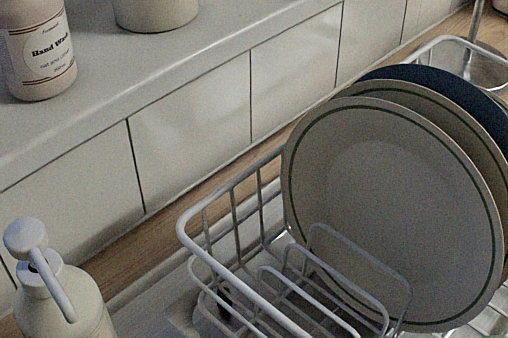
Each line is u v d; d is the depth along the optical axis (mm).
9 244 330
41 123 437
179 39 521
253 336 498
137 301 516
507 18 900
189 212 433
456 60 780
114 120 473
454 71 761
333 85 739
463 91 403
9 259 476
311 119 438
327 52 688
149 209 589
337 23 671
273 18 558
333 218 482
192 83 541
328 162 458
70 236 521
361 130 417
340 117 420
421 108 403
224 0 575
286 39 614
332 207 478
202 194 615
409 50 820
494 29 875
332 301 523
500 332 492
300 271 548
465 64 773
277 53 616
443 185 390
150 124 527
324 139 443
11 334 487
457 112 379
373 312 475
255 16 551
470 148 388
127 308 510
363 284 478
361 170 439
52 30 422
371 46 760
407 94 404
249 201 603
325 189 475
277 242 574
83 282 390
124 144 515
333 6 647
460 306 406
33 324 368
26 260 336
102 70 487
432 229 412
